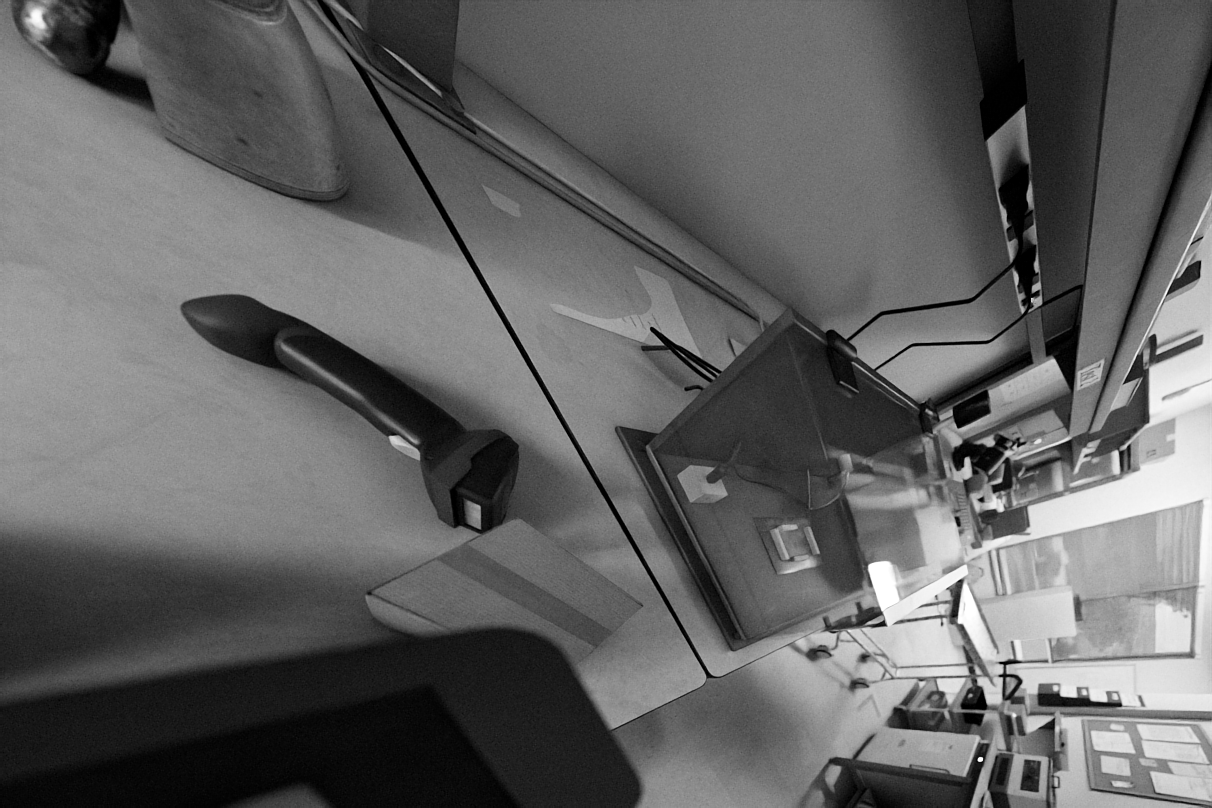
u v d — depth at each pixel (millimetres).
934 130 442
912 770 1787
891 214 535
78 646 166
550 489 325
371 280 248
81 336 172
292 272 222
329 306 232
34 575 160
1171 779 1997
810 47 345
